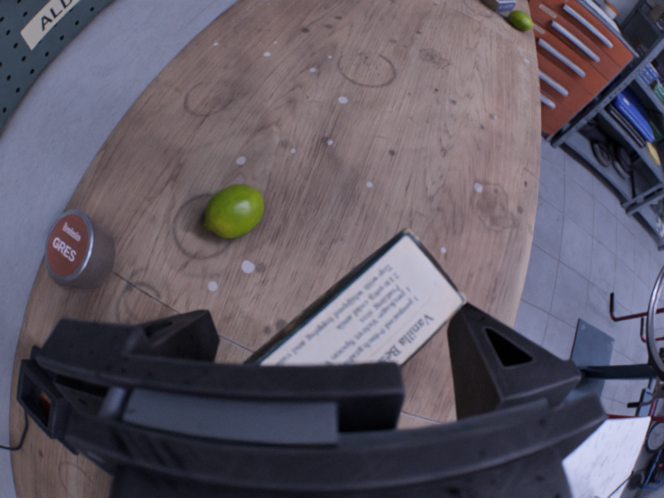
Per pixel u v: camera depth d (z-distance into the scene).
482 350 0.087
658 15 0.398
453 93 0.464
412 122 0.436
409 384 0.345
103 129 0.370
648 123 1.008
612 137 1.570
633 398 1.248
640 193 1.507
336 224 0.384
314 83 0.436
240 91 0.421
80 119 0.311
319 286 0.364
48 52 0.178
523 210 0.421
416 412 0.337
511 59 0.523
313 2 0.498
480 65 0.497
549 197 1.496
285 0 0.494
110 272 0.339
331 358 0.095
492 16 0.572
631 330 1.367
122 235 0.352
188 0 0.370
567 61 1.000
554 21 0.864
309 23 0.477
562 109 1.306
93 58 0.271
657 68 0.717
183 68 0.427
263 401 0.051
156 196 0.370
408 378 0.347
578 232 1.470
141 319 0.331
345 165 0.405
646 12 0.512
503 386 0.074
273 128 0.409
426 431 0.050
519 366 0.079
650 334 0.704
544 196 1.492
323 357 0.095
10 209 0.238
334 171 0.401
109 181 0.367
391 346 0.097
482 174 0.427
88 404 0.058
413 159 0.419
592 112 1.186
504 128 0.459
